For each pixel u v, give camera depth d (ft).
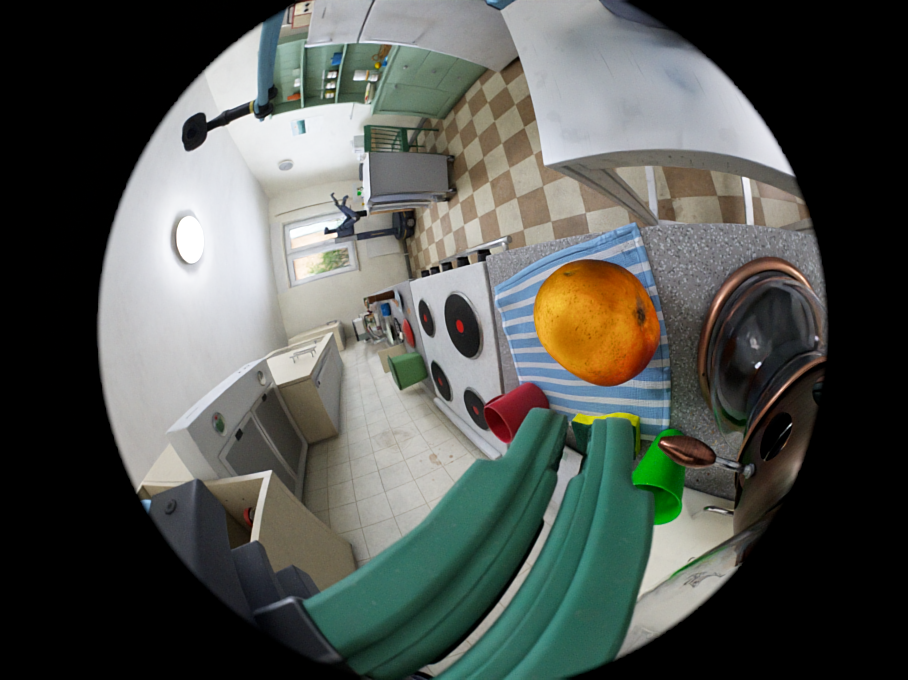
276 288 8.228
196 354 1.941
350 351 7.530
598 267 0.490
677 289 0.443
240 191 3.724
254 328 5.305
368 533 1.128
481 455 2.050
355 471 1.917
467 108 4.048
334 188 8.922
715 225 0.247
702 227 0.293
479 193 5.191
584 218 3.051
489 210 5.112
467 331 1.743
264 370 1.842
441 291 2.033
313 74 1.634
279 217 7.575
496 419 1.258
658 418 0.558
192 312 1.930
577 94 0.348
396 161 4.703
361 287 10.825
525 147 3.369
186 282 1.677
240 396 1.161
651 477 0.352
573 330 0.493
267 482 0.608
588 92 0.312
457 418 2.618
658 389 0.550
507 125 3.406
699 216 1.292
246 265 5.003
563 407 1.057
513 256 1.103
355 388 4.228
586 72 0.250
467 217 6.028
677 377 0.485
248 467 0.825
